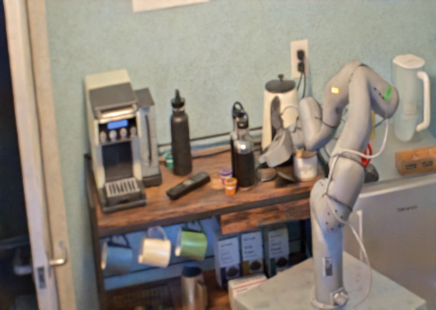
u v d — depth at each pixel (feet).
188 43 12.498
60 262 9.734
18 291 16.319
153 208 11.505
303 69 12.751
